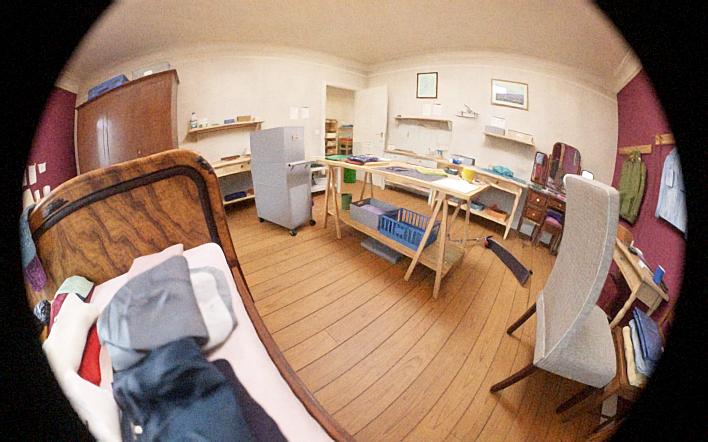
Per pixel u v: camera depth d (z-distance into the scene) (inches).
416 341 36.54
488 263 61.77
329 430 10.72
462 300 46.70
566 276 17.57
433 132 113.21
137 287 8.62
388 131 140.65
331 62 109.66
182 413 4.77
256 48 72.89
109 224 12.40
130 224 15.51
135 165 13.83
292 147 63.61
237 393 8.16
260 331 20.29
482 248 71.41
